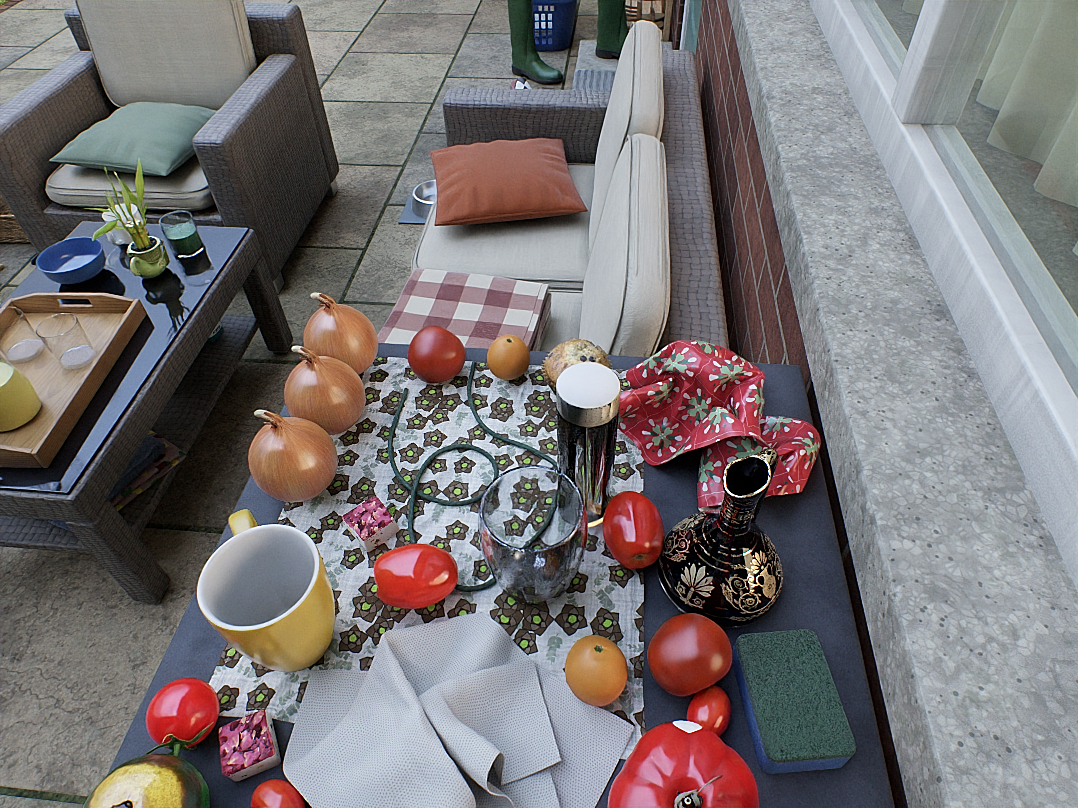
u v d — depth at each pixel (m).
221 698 0.573
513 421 0.771
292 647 0.533
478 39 3.945
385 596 0.592
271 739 0.533
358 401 0.726
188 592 1.644
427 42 3.932
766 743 0.511
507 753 0.536
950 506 0.502
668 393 0.725
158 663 1.529
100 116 2.458
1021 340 0.542
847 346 0.618
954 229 0.649
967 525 0.491
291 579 0.602
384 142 3.137
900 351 0.612
